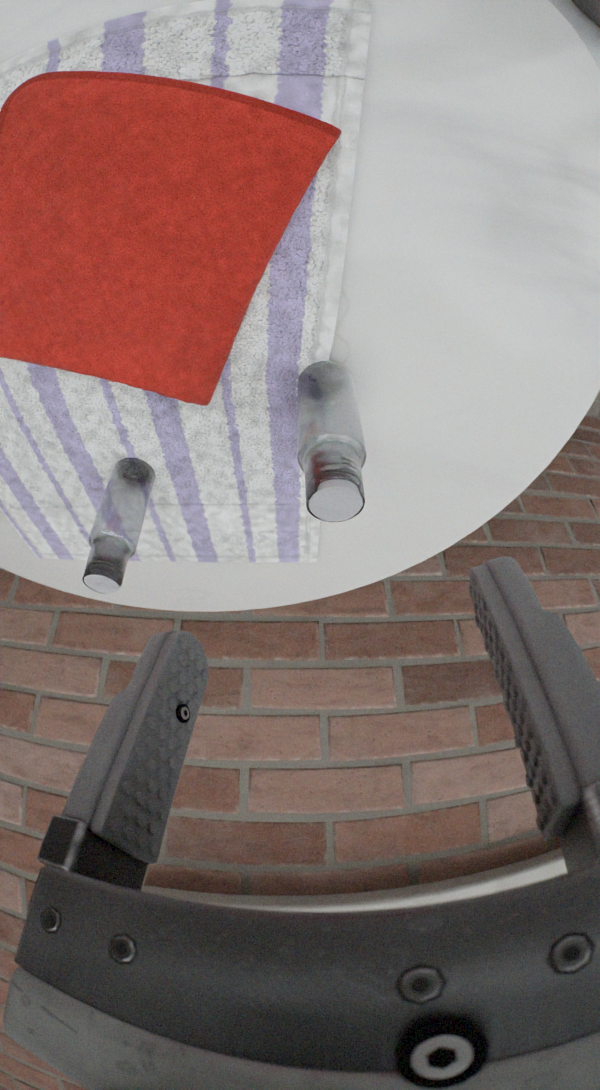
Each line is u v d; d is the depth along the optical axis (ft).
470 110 0.330
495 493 1.094
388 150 0.411
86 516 1.096
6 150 0.276
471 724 1.806
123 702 0.264
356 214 0.509
